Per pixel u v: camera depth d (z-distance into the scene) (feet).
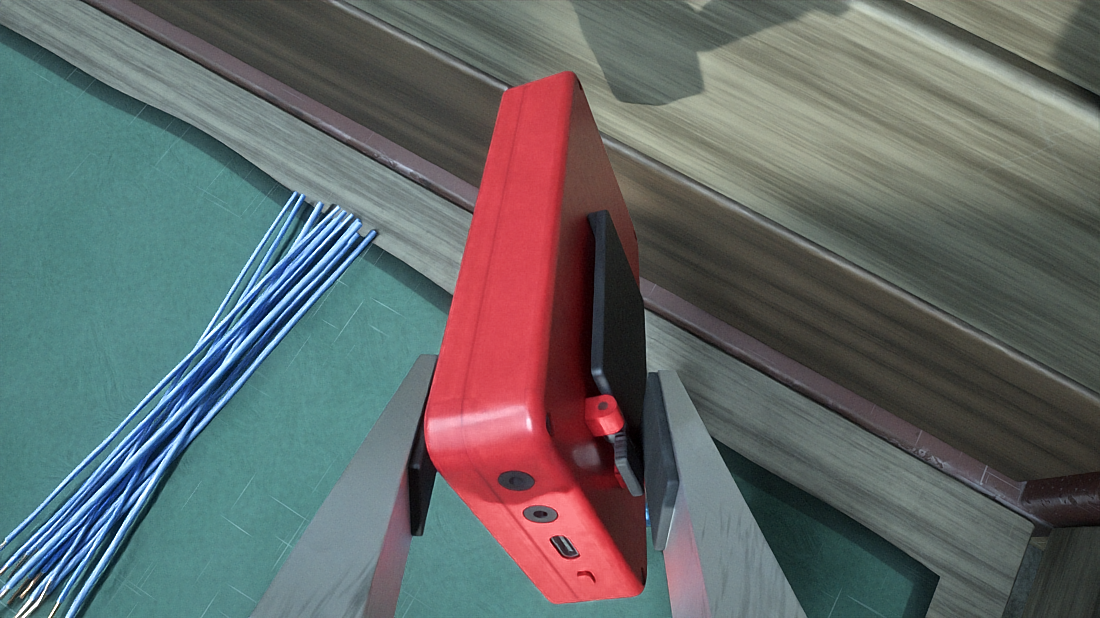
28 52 1.642
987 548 1.356
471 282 0.450
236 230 1.515
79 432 1.377
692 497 0.363
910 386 1.219
